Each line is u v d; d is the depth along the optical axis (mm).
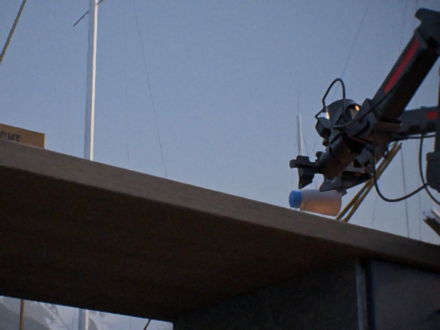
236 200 1515
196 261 1708
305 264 1726
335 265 1721
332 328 1695
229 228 1541
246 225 1527
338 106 2066
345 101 2068
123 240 1599
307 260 1703
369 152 2326
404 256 1695
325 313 1717
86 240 1599
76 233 1566
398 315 1674
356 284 1669
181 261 1708
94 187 1379
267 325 1836
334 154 2060
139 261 1709
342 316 1681
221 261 1708
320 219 1605
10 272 1777
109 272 1774
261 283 1842
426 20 1889
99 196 1408
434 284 1748
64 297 1942
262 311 1856
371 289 1660
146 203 1435
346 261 1700
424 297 1724
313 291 1753
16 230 1553
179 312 2055
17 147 1326
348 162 2066
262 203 1544
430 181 1816
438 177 1790
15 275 1796
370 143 2030
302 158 2140
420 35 1912
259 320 1858
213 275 1791
